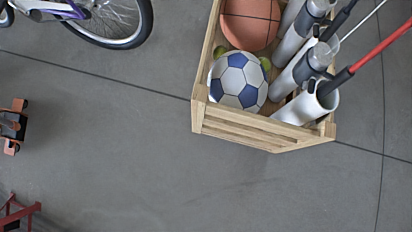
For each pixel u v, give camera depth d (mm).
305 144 596
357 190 863
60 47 939
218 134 790
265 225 822
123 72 926
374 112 946
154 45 958
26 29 955
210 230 811
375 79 986
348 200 852
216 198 838
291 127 492
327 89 430
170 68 939
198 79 505
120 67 930
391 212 843
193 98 480
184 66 943
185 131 886
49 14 977
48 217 779
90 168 835
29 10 726
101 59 934
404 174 886
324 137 481
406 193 864
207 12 1005
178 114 899
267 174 865
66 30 959
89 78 914
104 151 853
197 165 861
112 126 876
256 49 808
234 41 798
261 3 703
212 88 716
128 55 943
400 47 1048
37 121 861
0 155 814
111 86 911
